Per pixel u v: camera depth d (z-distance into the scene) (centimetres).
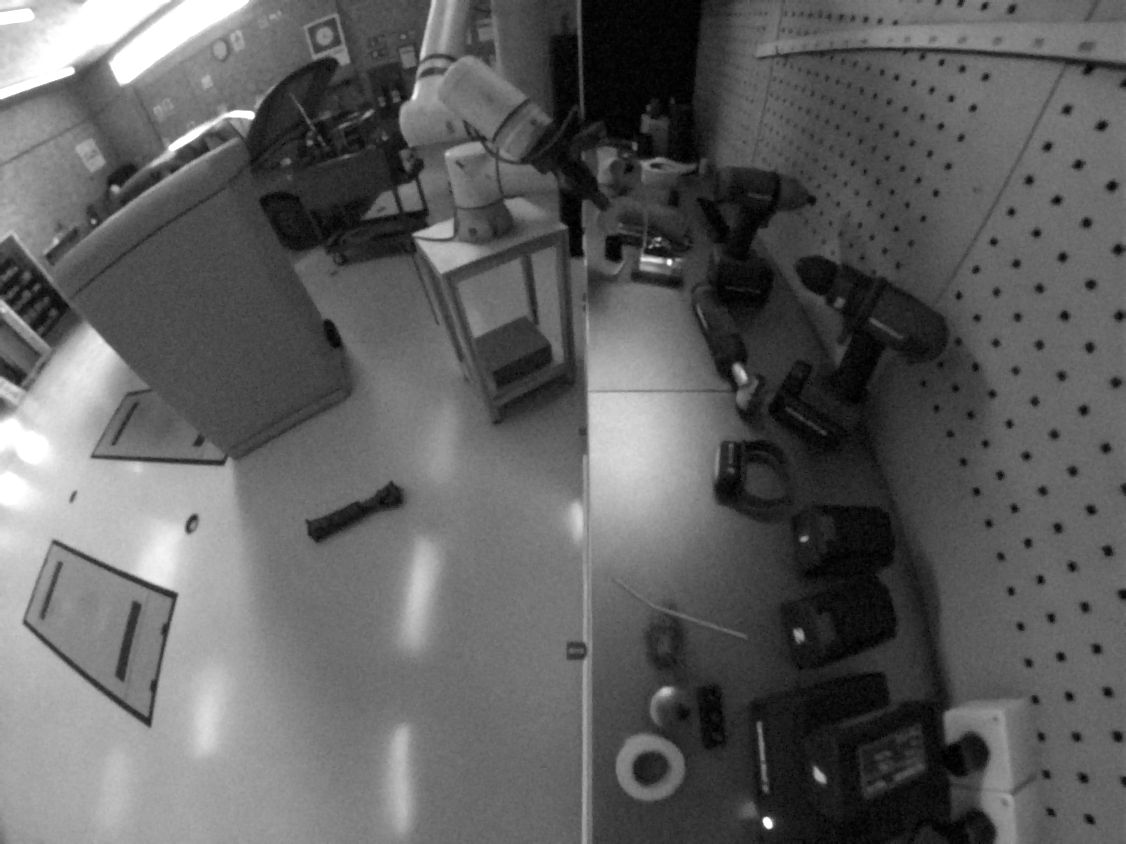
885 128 34.0
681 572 40.0
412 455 160.5
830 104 43.6
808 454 47.5
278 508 146.1
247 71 315.8
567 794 89.5
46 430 188.6
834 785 18.5
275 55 311.2
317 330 172.6
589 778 28.5
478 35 353.0
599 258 74.7
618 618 37.5
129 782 63.3
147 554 128.2
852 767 18.7
